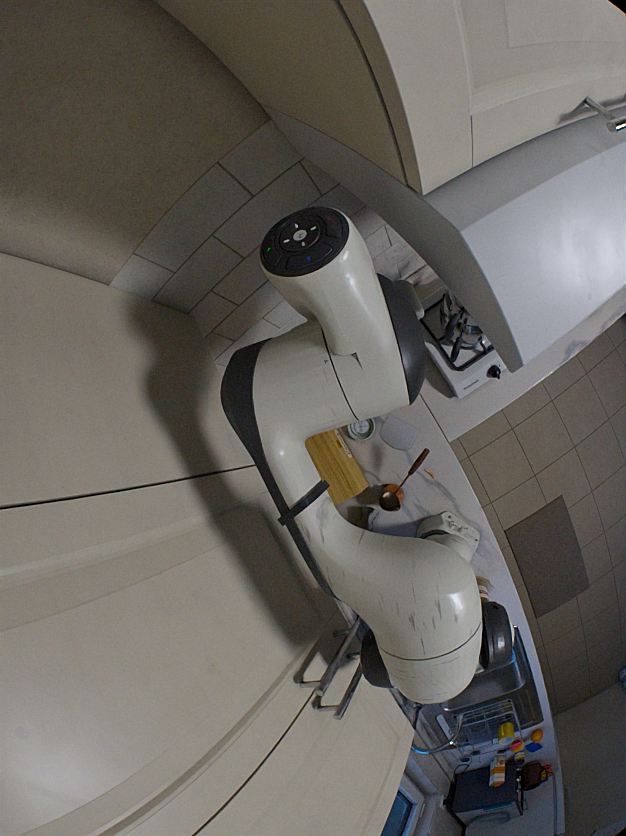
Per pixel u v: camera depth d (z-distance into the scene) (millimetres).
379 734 304
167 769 116
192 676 207
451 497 867
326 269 176
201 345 578
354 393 212
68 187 231
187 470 374
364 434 999
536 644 1230
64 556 188
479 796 388
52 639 135
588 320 631
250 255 539
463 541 553
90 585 195
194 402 464
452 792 537
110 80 131
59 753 68
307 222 180
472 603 187
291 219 187
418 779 584
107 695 137
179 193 341
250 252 532
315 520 240
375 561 220
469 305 237
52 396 252
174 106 207
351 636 366
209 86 198
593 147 84
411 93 81
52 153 174
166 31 99
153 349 443
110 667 157
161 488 323
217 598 294
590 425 1214
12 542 153
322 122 180
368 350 197
